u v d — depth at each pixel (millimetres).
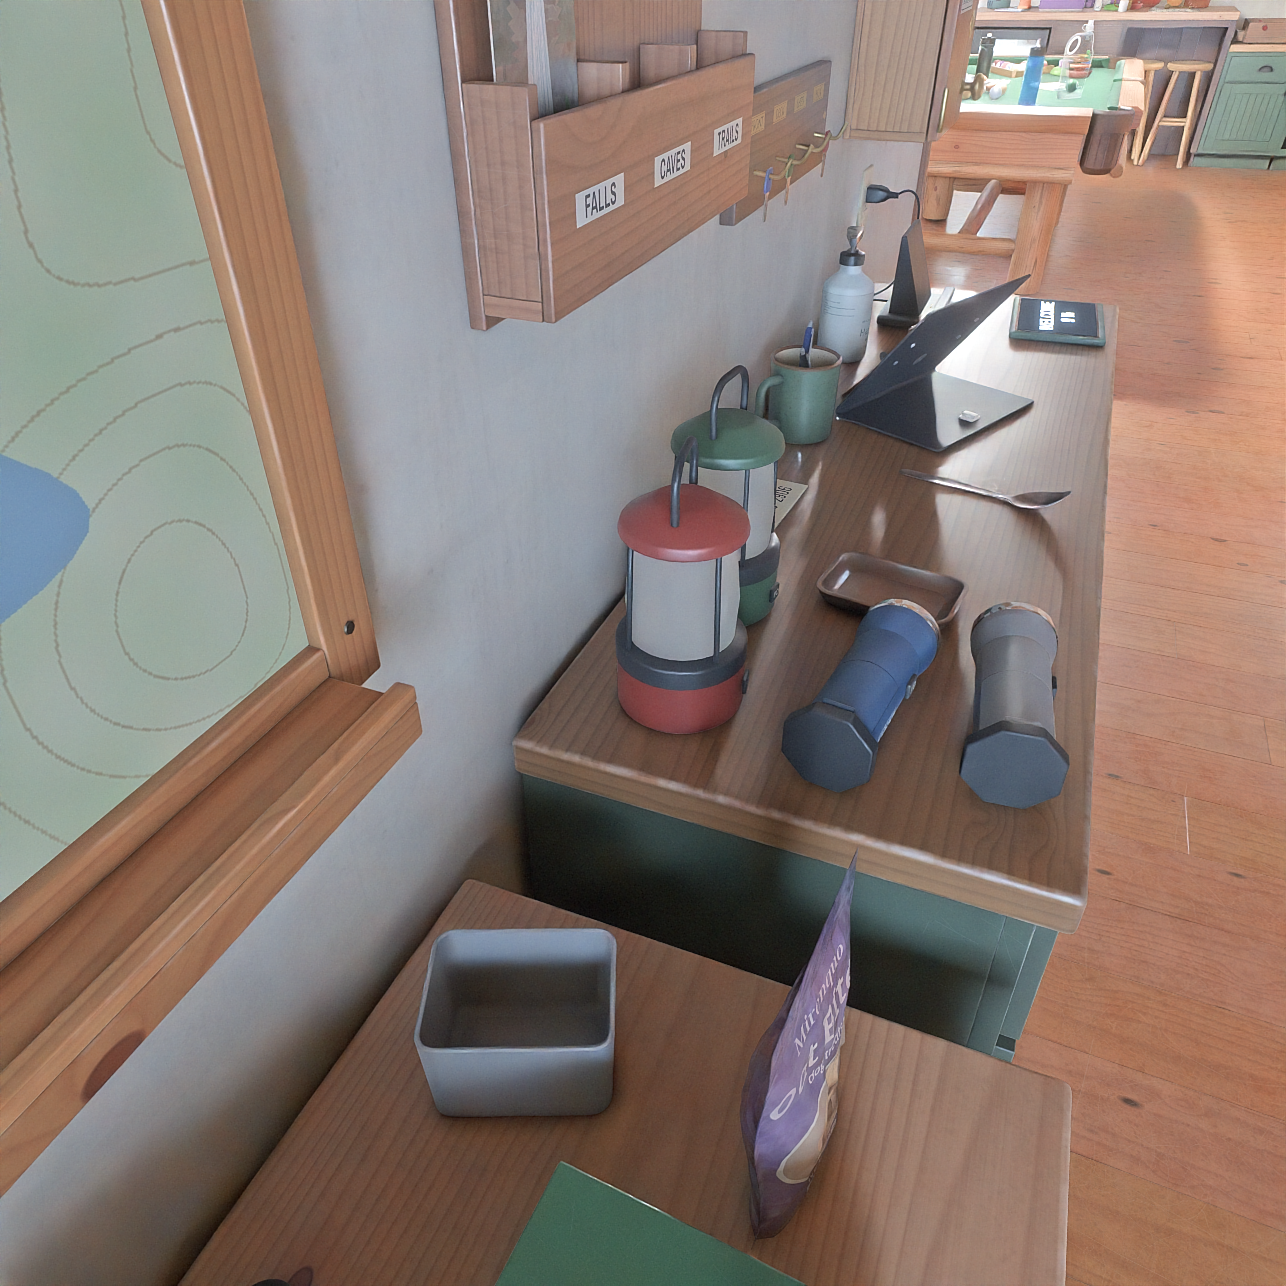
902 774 710
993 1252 519
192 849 412
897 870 662
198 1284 509
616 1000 638
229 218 385
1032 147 4096
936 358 1313
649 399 911
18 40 309
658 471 978
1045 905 630
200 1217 546
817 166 1304
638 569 688
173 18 345
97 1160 463
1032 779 664
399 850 659
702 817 707
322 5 437
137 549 389
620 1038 616
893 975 739
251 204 393
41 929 376
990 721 678
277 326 420
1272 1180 1363
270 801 434
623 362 835
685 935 810
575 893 837
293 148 437
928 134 1354
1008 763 662
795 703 776
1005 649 738
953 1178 549
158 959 361
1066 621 870
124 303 361
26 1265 438
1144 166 7210
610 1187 458
